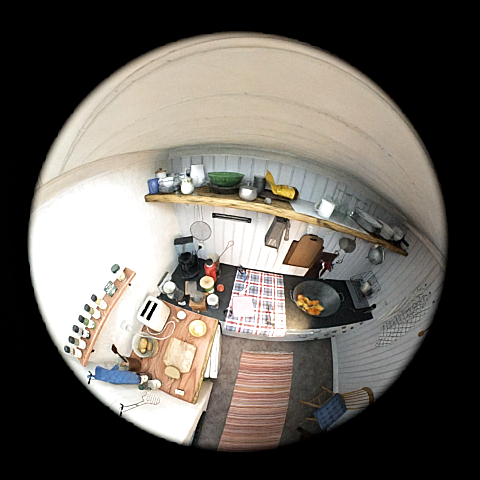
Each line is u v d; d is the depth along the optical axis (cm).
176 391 31.1
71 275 16.9
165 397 23.1
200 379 43.3
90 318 21.9
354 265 99.4
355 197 60.9
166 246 95.7
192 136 31.8
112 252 42.5
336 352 95.5
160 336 61.8
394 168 6.8
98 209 30.3
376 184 26.8
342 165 32.3
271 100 7.8
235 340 133.0
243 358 112.3
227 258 123.8
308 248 94.8
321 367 87.7
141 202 58.6
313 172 61.3
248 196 52.3
